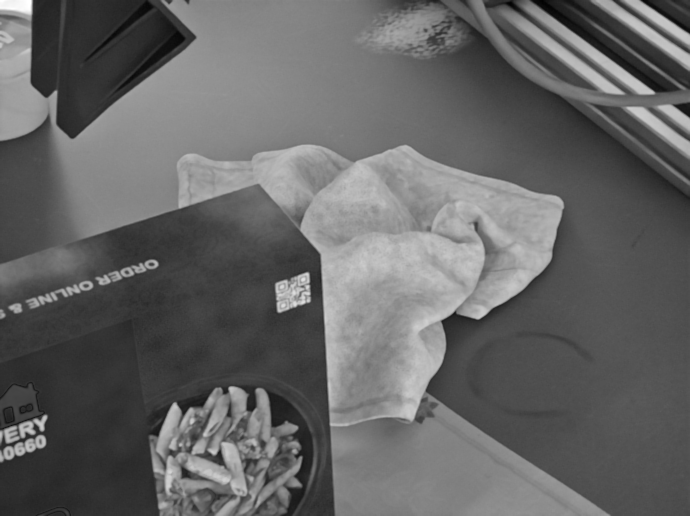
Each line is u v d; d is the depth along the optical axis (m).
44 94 0.893
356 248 1.002
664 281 1.039
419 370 0.940
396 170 1.119
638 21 1.234
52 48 0.886
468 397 0.960
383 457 0.923
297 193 1.068
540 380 0.970
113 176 1.152
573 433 0.934
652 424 0.937
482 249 1.028
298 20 1.316
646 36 1.216
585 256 1.062
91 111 0.829
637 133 1.146
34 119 1.197
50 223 1.111
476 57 1.262
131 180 1.148
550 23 1.236
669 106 1.141
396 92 1.226
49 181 1.150
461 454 0.922
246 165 1.153
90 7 0.808
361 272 0.997
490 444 0.928
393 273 1.003
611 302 1.024
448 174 1.131
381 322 0.972
